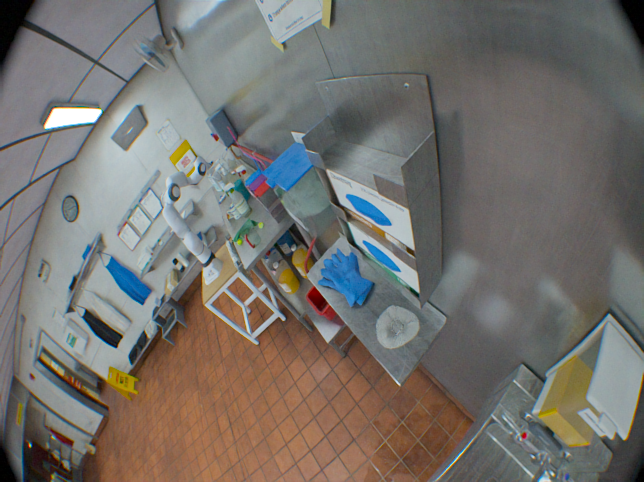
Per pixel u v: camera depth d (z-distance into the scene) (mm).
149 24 983
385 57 246
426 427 1148
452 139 251
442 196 337
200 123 2348
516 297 295
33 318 1163
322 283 883
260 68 544
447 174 299
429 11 153
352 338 1732
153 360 2798
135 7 634
